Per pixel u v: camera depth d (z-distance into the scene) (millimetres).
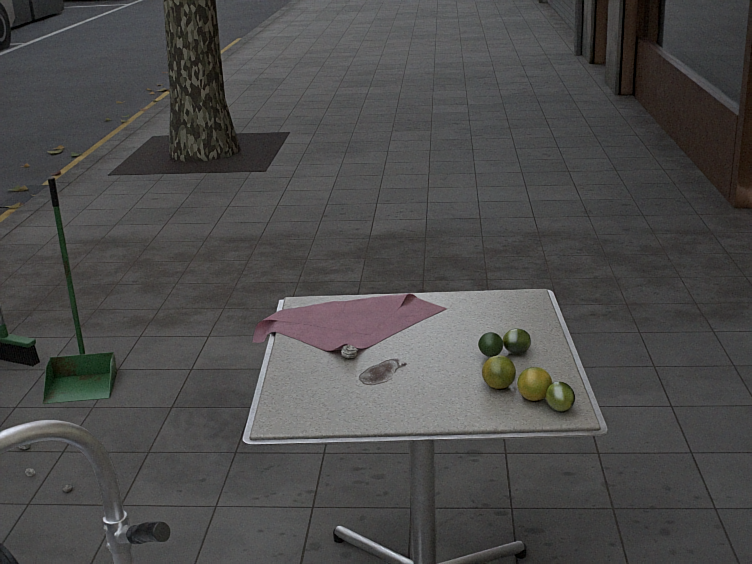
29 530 2826
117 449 3228
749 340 3775
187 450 3205
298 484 2994
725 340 3785
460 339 2251
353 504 2884
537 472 2998
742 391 3406
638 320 3991
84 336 4079
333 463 3096
